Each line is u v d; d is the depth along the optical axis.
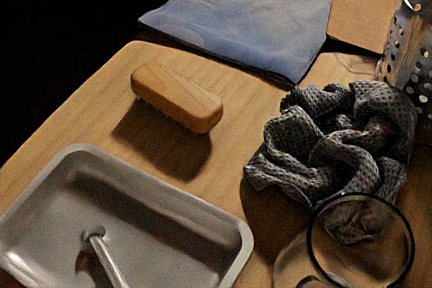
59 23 2.068
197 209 0.351
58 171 0.378
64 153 0.382
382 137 0.376
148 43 0.518
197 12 0.549
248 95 0.464
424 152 0.418
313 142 0.402
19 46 1.964
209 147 0.421
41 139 0.426
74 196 0.381
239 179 0.398
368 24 0.536
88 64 1.868
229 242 0.351
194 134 0.430
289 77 0.468
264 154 0.396
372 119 0.384
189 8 0.553
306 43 0.500
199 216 0.355
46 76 1.824
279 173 0.367
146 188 0.369
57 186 0.381
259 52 0.491
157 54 0.505
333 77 0.484
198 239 0.357
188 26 0.521
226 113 0.448
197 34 0.512
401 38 0.374
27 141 0.424
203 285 0.332
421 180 0.396
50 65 1.869
